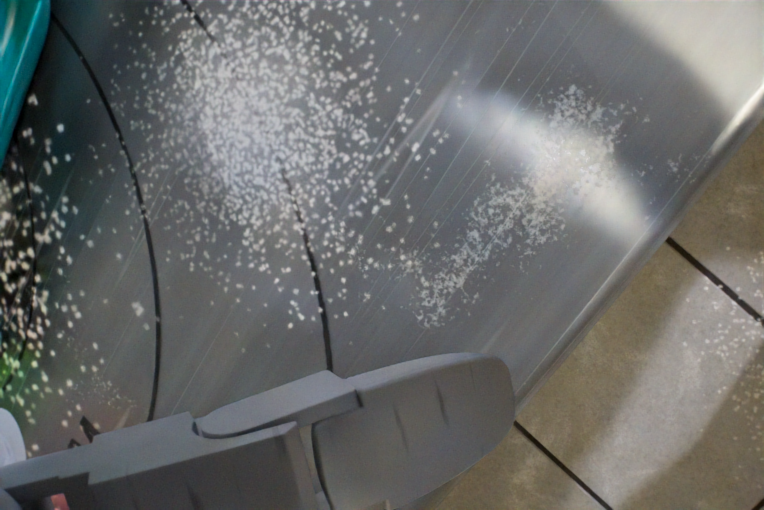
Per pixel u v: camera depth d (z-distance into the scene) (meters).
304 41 0.305
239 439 0.165
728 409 1.081
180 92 0.332
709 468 1.106
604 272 0.275
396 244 0.305
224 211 0.334
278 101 0.314
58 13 0.352
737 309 1.054
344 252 0.314
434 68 0.286
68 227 0.372
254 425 0.169
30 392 0.405
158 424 0.178
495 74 0.278
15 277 0.394
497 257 0.290
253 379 0.343
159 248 0.351
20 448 0.292
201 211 0.338
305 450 0.339
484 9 0.275
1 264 0.396
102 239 0.364
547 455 1.205
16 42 0.360
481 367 0.188
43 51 0.359
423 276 0.303
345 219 0.311
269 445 0.164
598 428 1.163
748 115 0.248
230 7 0.315
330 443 0.174
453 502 1.283
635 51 0.257
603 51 0.262
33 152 0.373
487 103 0.281
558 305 0.284
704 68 0.250
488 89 0.280
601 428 1.161
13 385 0.410
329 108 0.306
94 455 0.170
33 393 0.404
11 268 0.394
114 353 0.374
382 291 0.311
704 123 0.253
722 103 0.249
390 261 0.307
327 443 0.174
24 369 0.403
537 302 0.287
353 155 0.305
